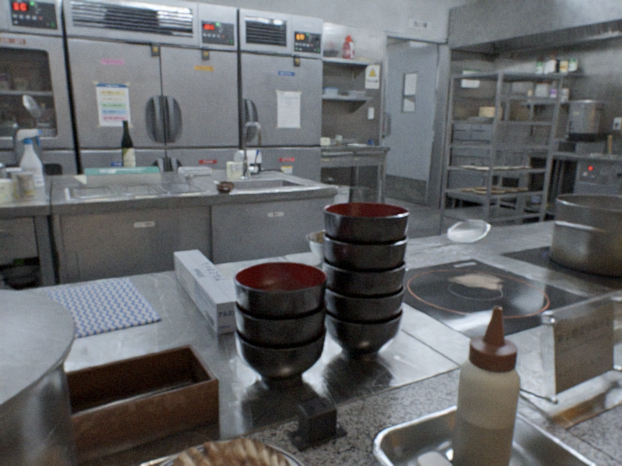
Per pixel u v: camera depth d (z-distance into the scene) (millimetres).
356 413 535
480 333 744
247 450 430
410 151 6570
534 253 1209
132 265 1900
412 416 531
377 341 619
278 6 4662
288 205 2149
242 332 560
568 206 1078
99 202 1757
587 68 5157
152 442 482
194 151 3751
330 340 713
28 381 217
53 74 3189
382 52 5339
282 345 544
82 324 750
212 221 1995
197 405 501
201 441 485
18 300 302
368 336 614
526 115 5883
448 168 3672
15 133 2291
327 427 485
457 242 1297
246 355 559
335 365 640
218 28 3631
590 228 996
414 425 467
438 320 790
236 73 3771
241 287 540
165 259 1958
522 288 950
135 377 556
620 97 4890
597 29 4899
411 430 465
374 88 5395
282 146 4173
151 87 3497
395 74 6674
